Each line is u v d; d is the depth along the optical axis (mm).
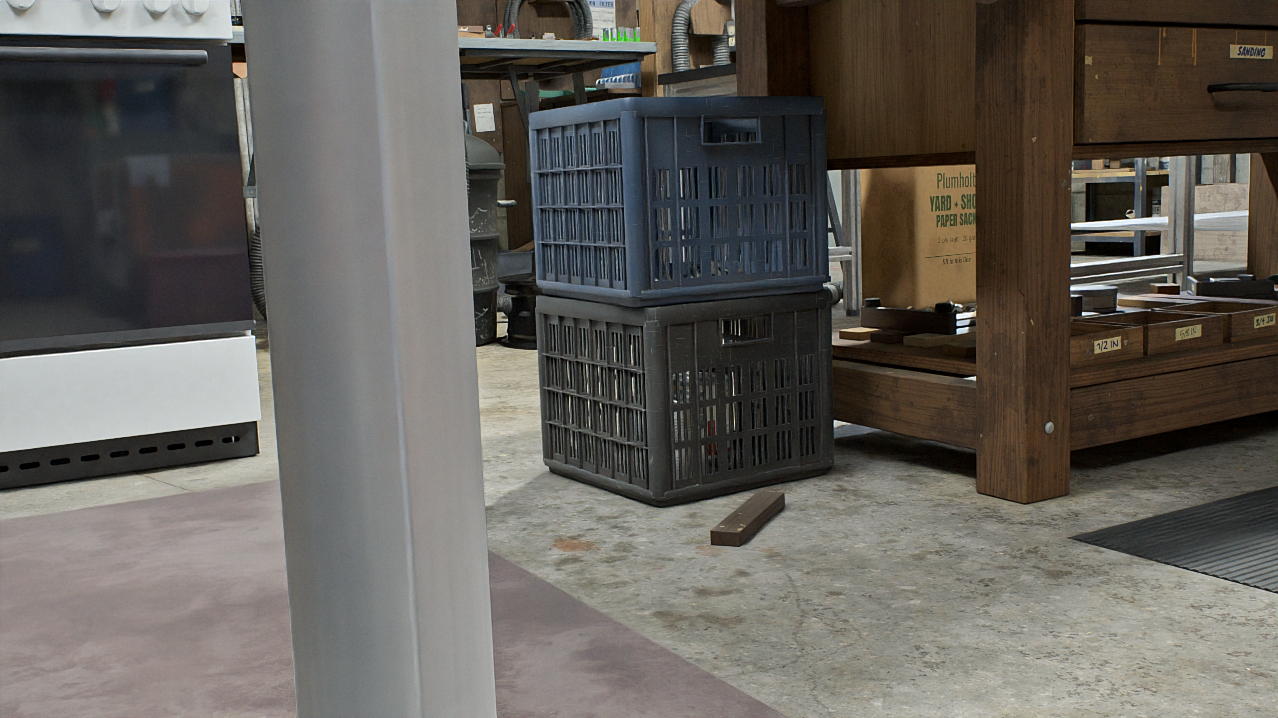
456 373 338
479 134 6403
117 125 2076
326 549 326
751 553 1572
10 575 1600
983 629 1283
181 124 2124
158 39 2117
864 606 1364
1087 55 1715
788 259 1866
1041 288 1721
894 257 4283
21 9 1989
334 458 322
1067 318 1752
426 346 327
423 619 330
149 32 2087
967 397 1841
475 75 5049
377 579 325
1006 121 1703
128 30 2071
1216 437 2124
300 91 310
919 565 1498
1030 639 1252
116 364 2111
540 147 1986
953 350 2002
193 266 2154
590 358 1905
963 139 1891
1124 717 1069
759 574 1488
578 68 4858
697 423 1820
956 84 1892
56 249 2050
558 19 6565
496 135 6450
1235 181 6090
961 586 1418
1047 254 1720
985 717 1079
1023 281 1706
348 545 324
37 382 2056
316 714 333
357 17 307
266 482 2058
